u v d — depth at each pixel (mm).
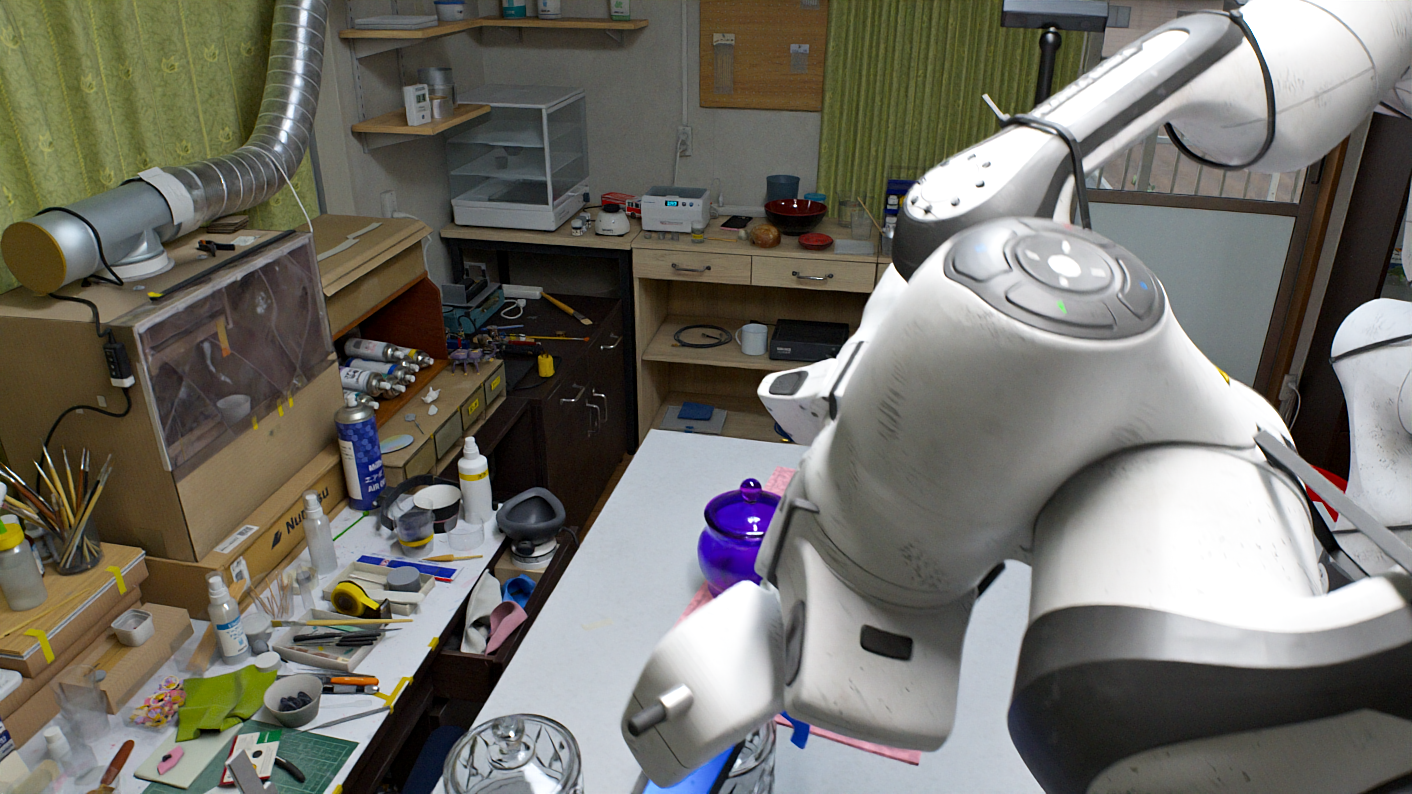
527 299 3025
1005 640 1101
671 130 3332
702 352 3211
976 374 302
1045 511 350
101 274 1389
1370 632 239
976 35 3024
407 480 1730
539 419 2409
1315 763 251
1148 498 310
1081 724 273
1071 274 307
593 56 3267
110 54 1624
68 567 1328
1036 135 557
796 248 2954
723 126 3297
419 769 1093
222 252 1519
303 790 1155
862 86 3100
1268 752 251
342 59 2473
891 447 333
